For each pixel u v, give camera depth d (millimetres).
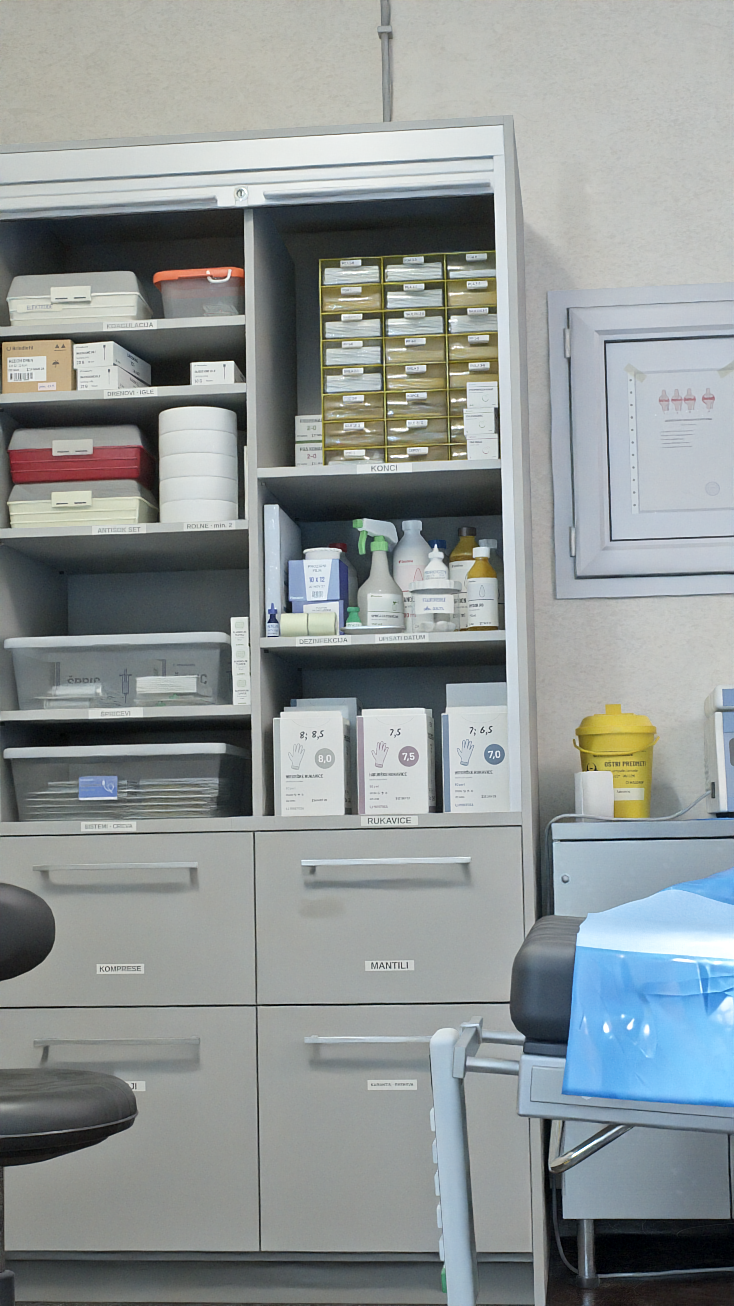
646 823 3821
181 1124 3712
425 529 4378
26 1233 3727
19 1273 3772
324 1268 3711
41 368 3921
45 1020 3756
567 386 4380
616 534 4339
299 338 4445
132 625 4433
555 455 4372
